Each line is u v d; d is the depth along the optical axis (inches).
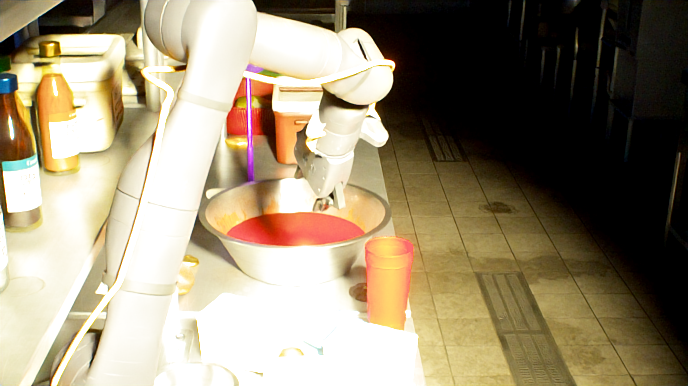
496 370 127.75
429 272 156.20
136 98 67.11
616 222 177.65
